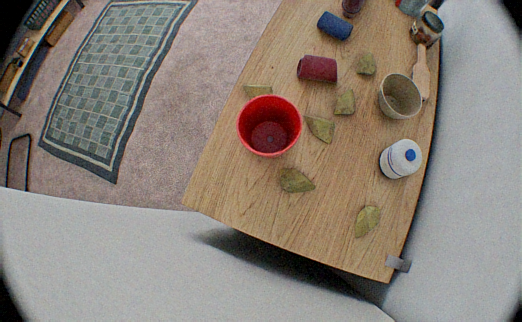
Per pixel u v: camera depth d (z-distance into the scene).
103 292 0.148
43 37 1.360
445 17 0.585
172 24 1.562
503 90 0.292
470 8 0.415
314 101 0.549
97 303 0.129
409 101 0.517
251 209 0.512
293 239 0.503
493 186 0.287
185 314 0.186
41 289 0.097
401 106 0.539
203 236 0.596
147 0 1.619
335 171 0.524
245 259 0.539
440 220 0.418
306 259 0.992
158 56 1.516
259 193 0.517
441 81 0.574
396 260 0.491
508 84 0.275
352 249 0.498
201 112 1.449
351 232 0.504
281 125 0.530
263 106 0.478
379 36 0.582
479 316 0.205
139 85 1.482
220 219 0.509
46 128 1.445
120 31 1.569
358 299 0.511
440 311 0.295
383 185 0.520
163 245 0.363
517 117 0.247
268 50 0.570
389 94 0.545
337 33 0.545
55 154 1.410
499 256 0.222
